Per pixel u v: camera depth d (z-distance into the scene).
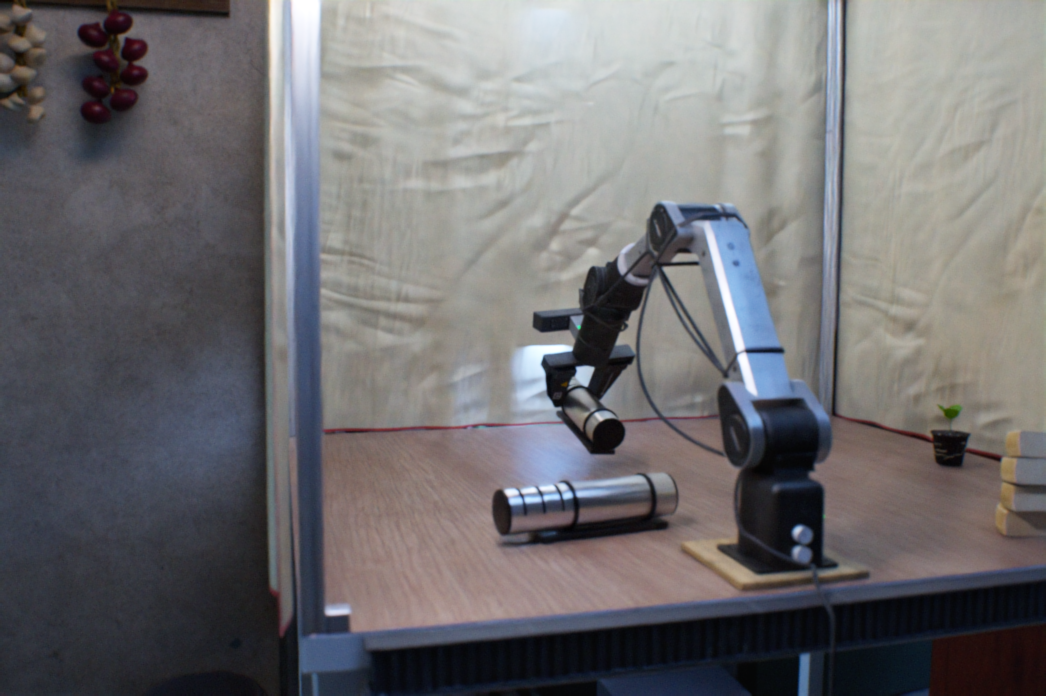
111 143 2.036
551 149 1.761
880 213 1.779
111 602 2.114
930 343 1.653
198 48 2.071
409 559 0.973
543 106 1.750
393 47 1.670
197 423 2.136
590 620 0.816
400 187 1.695
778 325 1.916
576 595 0.870
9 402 2.020
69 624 2.091
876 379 1.805
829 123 1.877
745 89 1.843
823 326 1.911
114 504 2.099
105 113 1.956
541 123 1.752
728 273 1.007
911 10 1.661
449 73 1.697
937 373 1.621
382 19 1.661
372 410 1.717
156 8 2.024
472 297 1.752
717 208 1.105
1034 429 1.403
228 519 2.174
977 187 1.518
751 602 0.859
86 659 2.108
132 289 2.074
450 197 1.714
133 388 2.091
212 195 2.106
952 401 1.583
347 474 1.364
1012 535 1.052
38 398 2.036
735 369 0.977
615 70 1.772
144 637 2.141
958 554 0.989
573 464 1.442
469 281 1.747
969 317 1.543
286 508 0.793
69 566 2.081
